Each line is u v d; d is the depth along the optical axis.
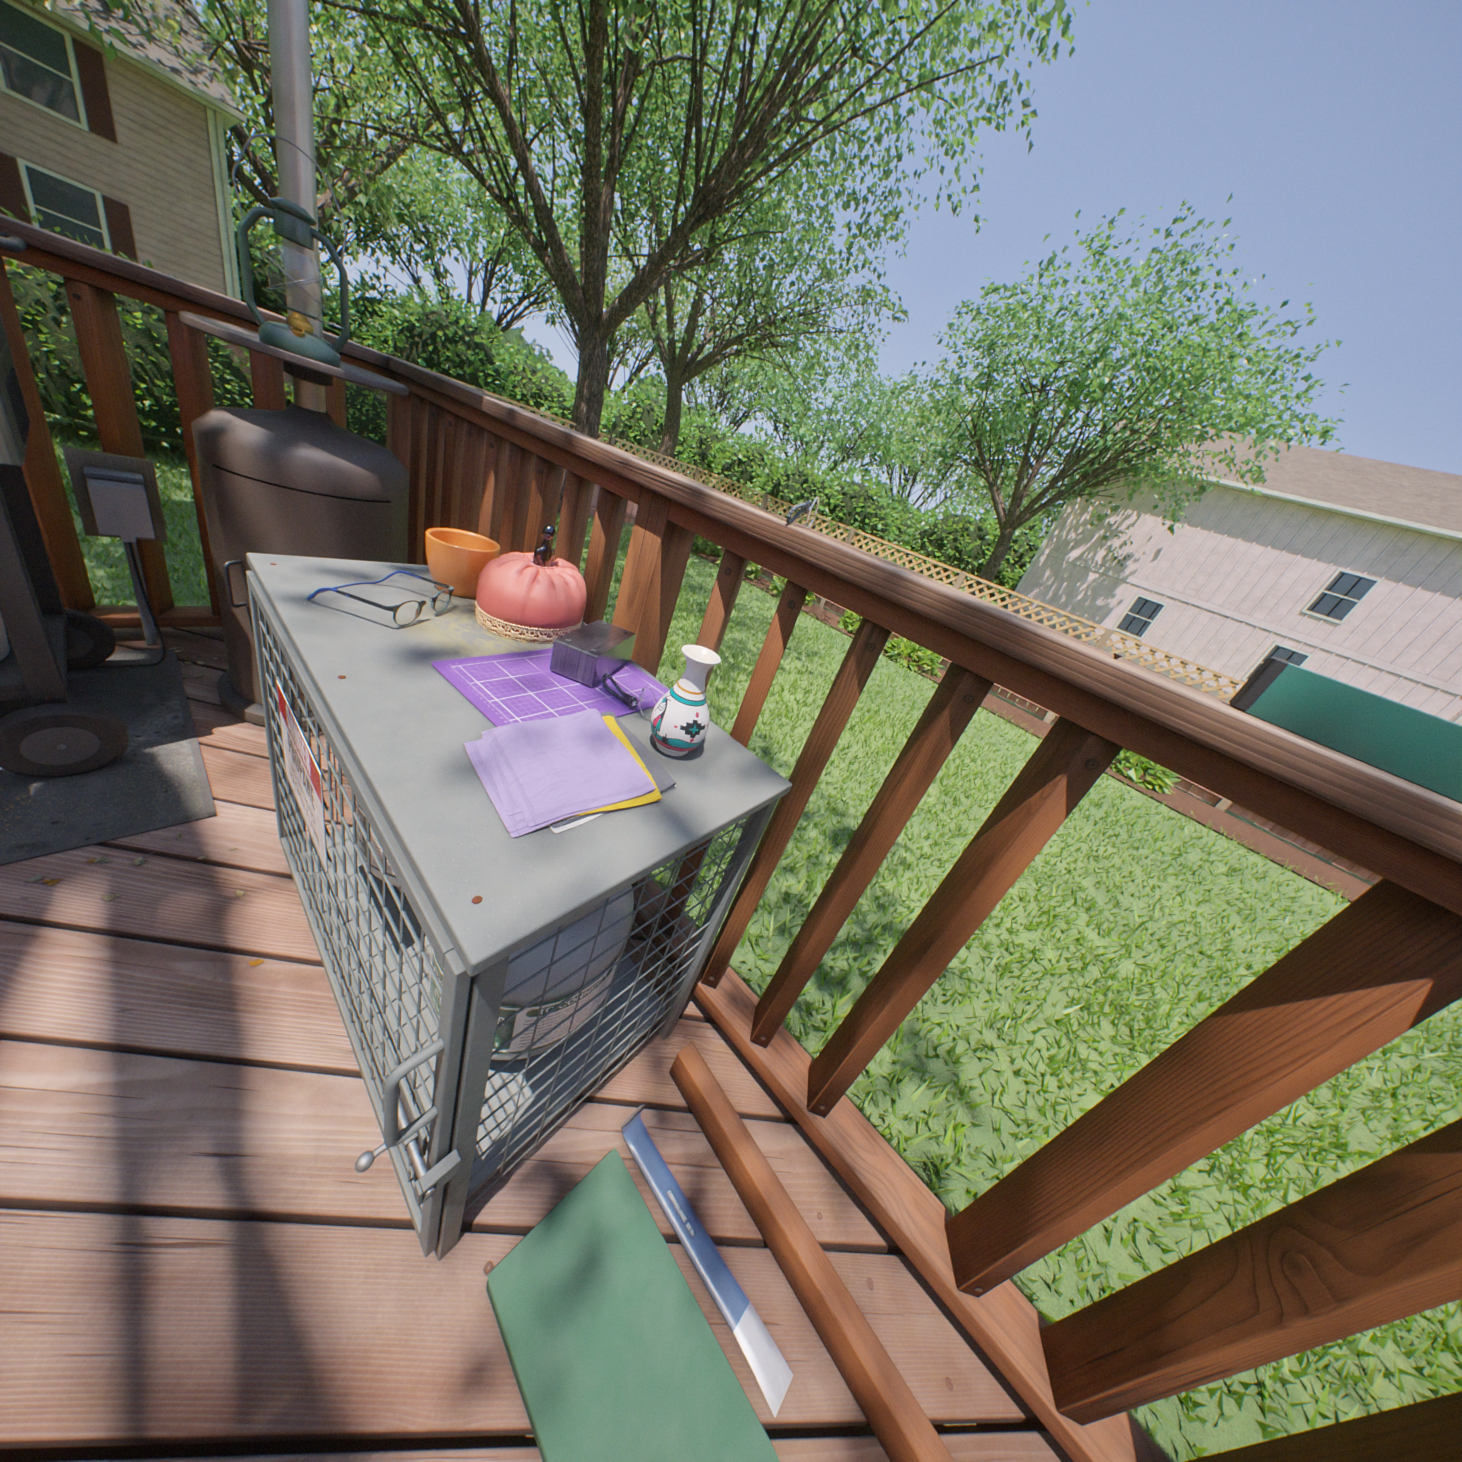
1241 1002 0.496
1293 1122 2.033
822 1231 0.770
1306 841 5.345
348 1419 0.510
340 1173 0.657
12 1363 0.479
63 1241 0.545
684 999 0.895
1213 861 4.239
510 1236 0.658
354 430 5.408
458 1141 0.481
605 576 1.065
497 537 1.367
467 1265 0.624
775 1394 0.614
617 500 0.980
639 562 0.913
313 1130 0.683
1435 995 0.389
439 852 0.400
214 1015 0.754
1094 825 4.139
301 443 1.065
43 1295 0.514
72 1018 0.699
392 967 0.855
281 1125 0.677
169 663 1.372
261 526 1.085
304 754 0.641
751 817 0.691
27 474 1.137
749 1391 0.612
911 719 4.938
